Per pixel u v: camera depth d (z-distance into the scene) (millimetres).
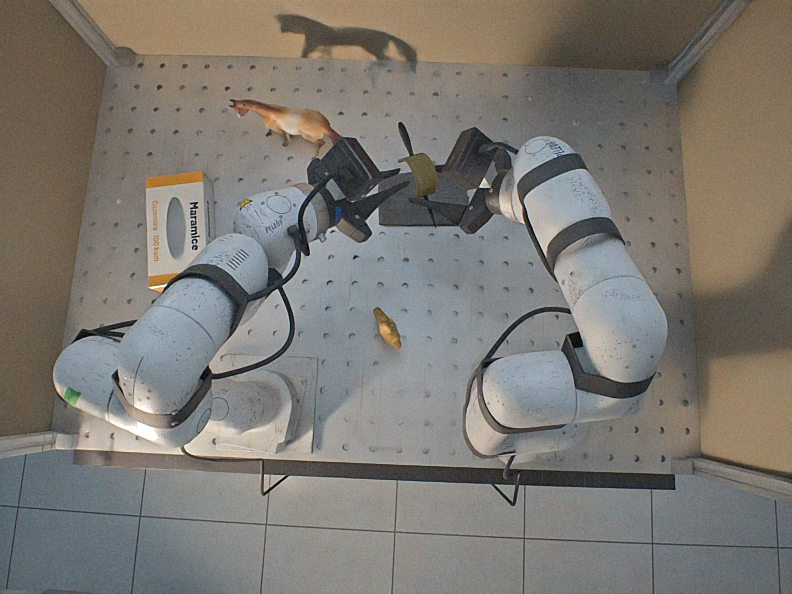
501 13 969
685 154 1072
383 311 1028
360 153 637
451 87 1115
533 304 1030
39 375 953
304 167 1083
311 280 1040
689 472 945
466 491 1805
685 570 1754
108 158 1089
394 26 1017
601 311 484
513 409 529
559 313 1026
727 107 931
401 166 1083
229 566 1763
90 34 1022
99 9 992
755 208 847
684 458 975
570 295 532
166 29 1047
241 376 923
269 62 1128
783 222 781
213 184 1078
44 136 940
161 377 459
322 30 1037
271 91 1124
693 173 1039
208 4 973
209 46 1098
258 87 1117
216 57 1131
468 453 979
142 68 1127
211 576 1757
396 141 1093
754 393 833
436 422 990
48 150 953
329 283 1051
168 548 1774
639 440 982
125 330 1024
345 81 1119
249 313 593
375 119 1102
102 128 1102
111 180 1080
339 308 1030
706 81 1000
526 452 719
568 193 535
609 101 1108
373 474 976
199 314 494
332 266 1045
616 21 974
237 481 1814
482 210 718
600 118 1101
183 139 1096
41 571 1761
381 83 1117
